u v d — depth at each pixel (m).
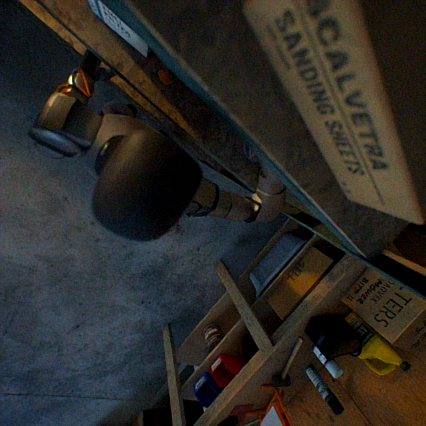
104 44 0.489
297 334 1.171
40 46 1.100
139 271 1.758
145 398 2.371
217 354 1.561
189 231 1.767
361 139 0.202
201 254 1.892
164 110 0.577
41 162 1.274
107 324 1.852
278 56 0.200
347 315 1.259
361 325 1.188
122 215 0.229
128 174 0.220
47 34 1.093
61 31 0.747
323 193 0.307
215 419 1.221
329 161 0.277
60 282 1.581
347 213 0.339
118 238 1.597
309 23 0.153
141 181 0.221
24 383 1.806
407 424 1.078
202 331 1.829
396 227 0.396
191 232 1.777
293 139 0.259
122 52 0.504
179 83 0.564
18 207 1.323
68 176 1.344
